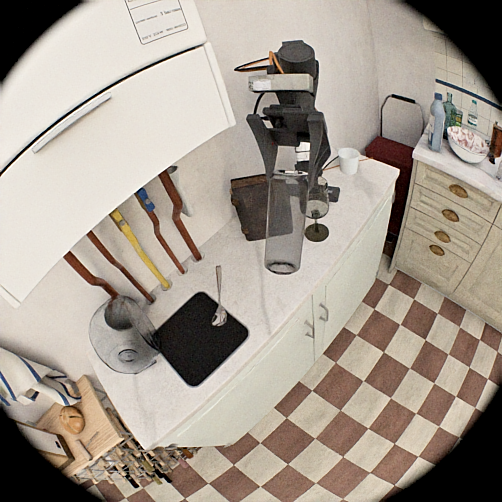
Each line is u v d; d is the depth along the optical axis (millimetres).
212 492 915
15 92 140
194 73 278
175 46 240
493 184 657
